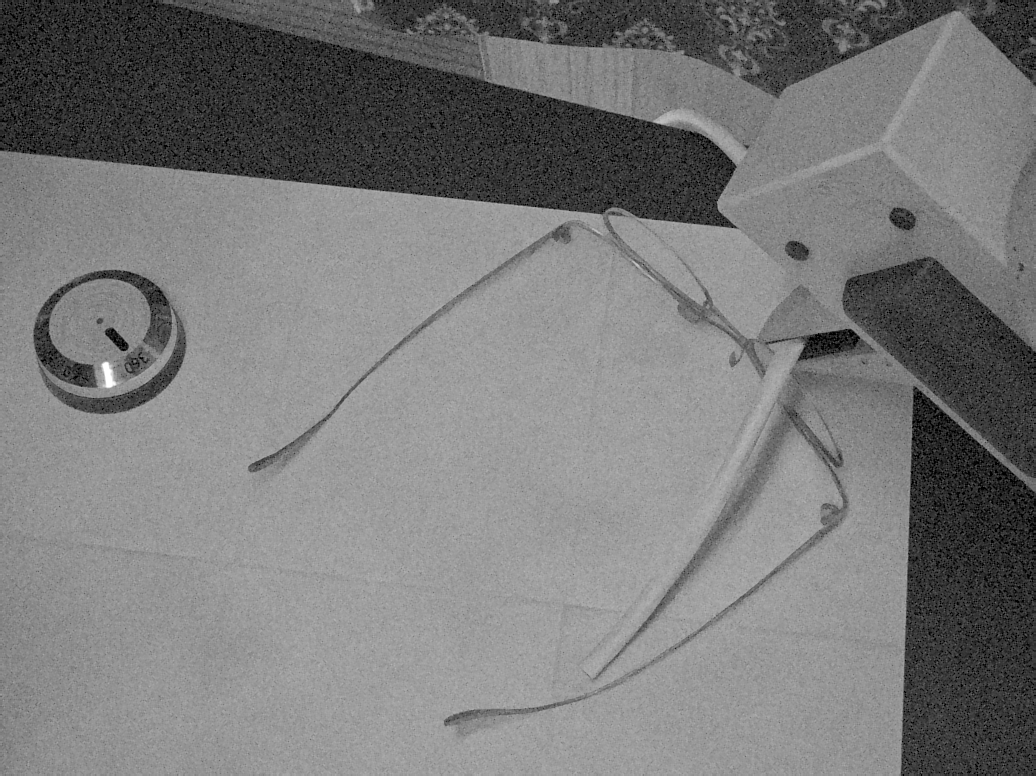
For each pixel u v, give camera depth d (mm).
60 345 552
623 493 543
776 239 414
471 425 556
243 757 503
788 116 414
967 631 519
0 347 574
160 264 589
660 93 1355
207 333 575
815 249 408
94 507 544
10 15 646
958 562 530
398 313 578
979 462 547
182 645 520
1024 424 402
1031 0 522
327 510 542
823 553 532
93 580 531
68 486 547
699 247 589
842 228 394
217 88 627
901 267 393
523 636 520
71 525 541
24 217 600
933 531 535
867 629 519
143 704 511
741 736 503
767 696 509
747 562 531
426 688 512
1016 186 372
